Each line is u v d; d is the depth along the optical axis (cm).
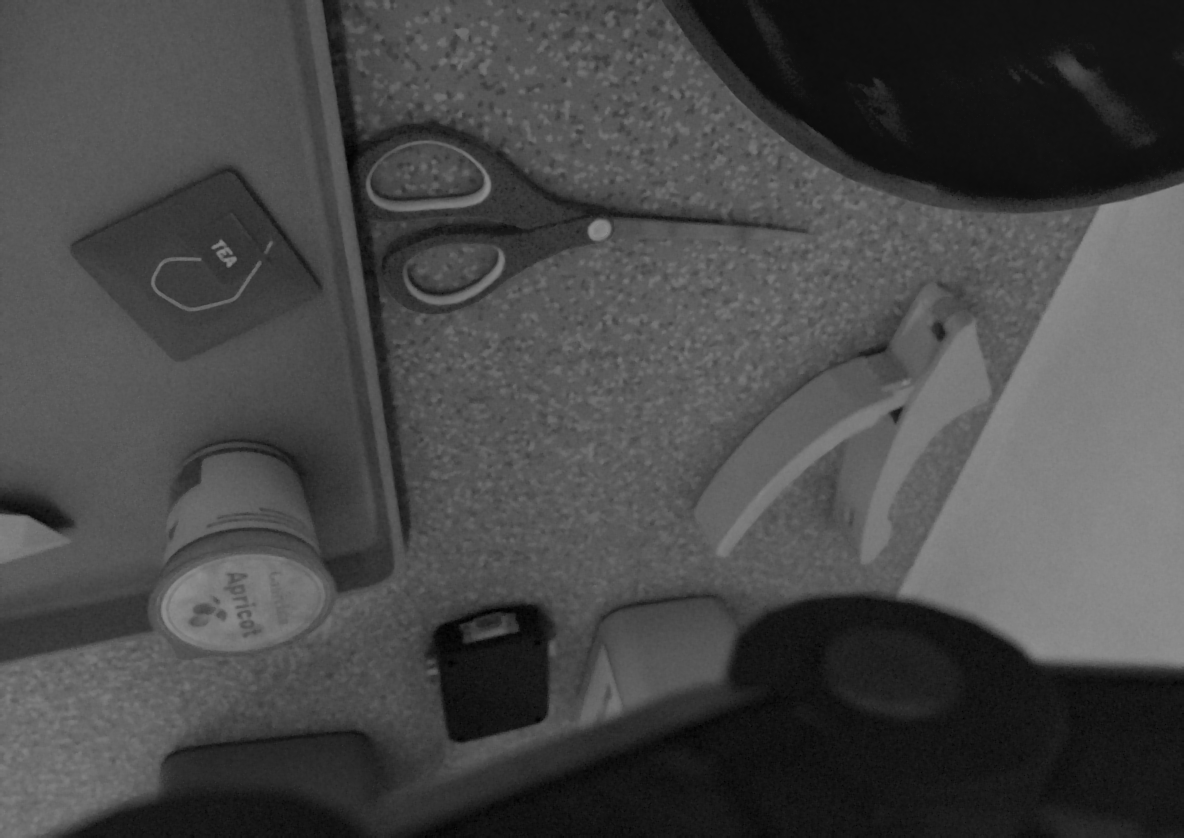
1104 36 26.5
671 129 36.0
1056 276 48.4
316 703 55.4
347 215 31.9
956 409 48.0
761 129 37.2
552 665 60.1
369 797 55.5
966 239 44.7
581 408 45.0
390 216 34.3
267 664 51.5
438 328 39.3
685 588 58.5
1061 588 53.6
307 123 31.4
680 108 35.5
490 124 33.8
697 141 36.7
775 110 19.3
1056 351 51.4
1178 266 43.7
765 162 38.3
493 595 53.2
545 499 48.8
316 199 33.5
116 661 47.7
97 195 31.2
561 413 44.8
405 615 52.1
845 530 56.4
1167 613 46.9
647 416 46.7
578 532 51.5
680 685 53.6
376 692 56.5
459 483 46.1
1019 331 50.6
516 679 55.5
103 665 47.7
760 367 46.7
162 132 30.4
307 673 53.1
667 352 44.1
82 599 43.6
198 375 37.2
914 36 26.2
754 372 46.8
